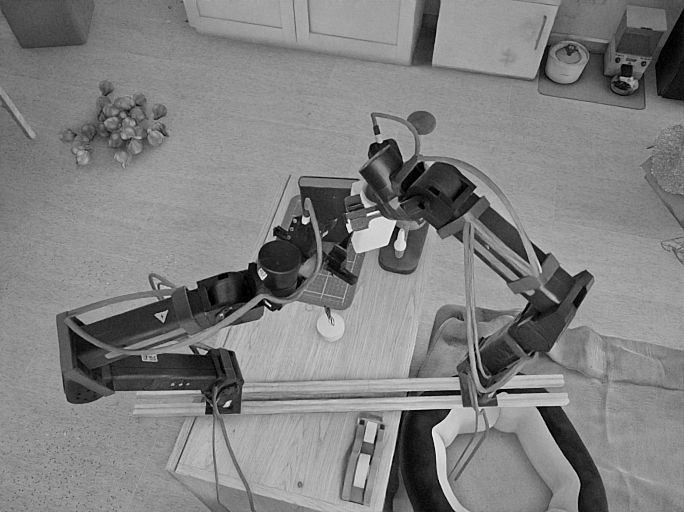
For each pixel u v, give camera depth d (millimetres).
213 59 3104
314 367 1225
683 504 1447
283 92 2958
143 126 2755
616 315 2249
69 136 2724
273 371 1220
